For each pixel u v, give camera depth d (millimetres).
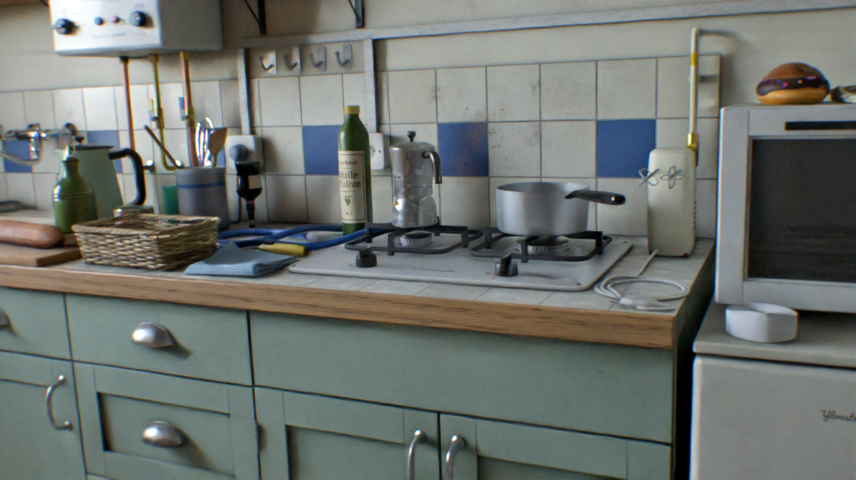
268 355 1379
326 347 1325
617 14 1583
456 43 1746
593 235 1441
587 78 1634
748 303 1112
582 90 1643
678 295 1155
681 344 1148
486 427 1226
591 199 1303
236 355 1406
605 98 1627
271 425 1402
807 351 1000
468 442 1243
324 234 1820
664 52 1571
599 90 1629
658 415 1112
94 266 1547
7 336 1655
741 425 1045
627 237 1648
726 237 1125
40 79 2284
